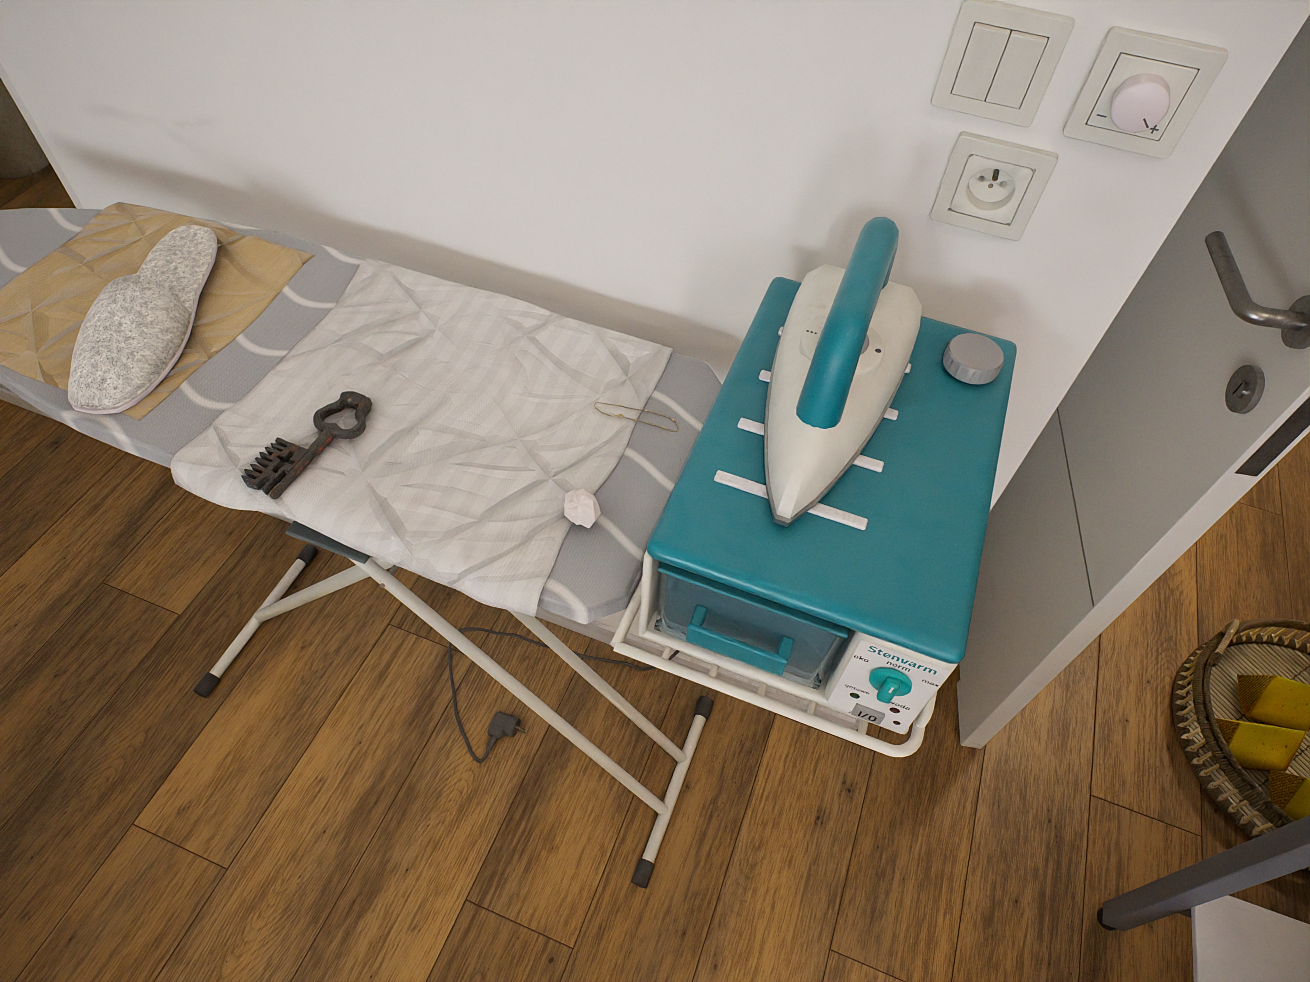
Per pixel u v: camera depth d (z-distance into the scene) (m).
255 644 1.657
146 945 1.336
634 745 1.569
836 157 0.757
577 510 0.762
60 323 0.909
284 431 0.831
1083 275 0.754
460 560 0.748
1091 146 0.671
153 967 1.318
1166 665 1.722
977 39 0.632
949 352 0.717
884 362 0.654
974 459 0.670
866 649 0.597
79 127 1.115
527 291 1.034
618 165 0.849
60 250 0.982
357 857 1.429
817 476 0.610
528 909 1.393
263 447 0.817
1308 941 1.207
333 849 1.435
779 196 0.808
